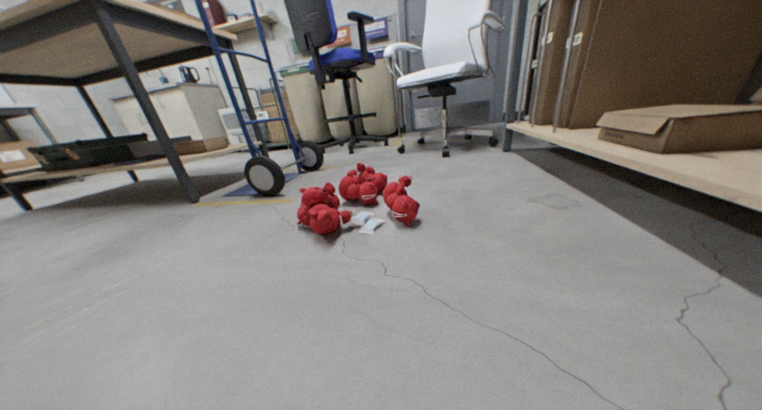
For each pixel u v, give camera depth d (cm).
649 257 43.0
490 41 241.6
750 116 42.5
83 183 235.9
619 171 83.4
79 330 44.3
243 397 29.6
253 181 106.2
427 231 61.8
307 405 27.9
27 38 93.3
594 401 24.8
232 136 305.2
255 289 48.8
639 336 30.3
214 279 54.0
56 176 127.2
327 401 28.0
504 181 88.8
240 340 37.6
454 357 30.8
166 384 32.4
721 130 44.2
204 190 138.8
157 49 137.2
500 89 248.8
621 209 59.6
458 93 268.2
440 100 275.1
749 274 36.8
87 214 122.1
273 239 68.8
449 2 142.5
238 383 31.3
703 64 70.6
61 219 119.5
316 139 272.7
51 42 110.6
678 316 32.1
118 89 328.3
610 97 78.9
